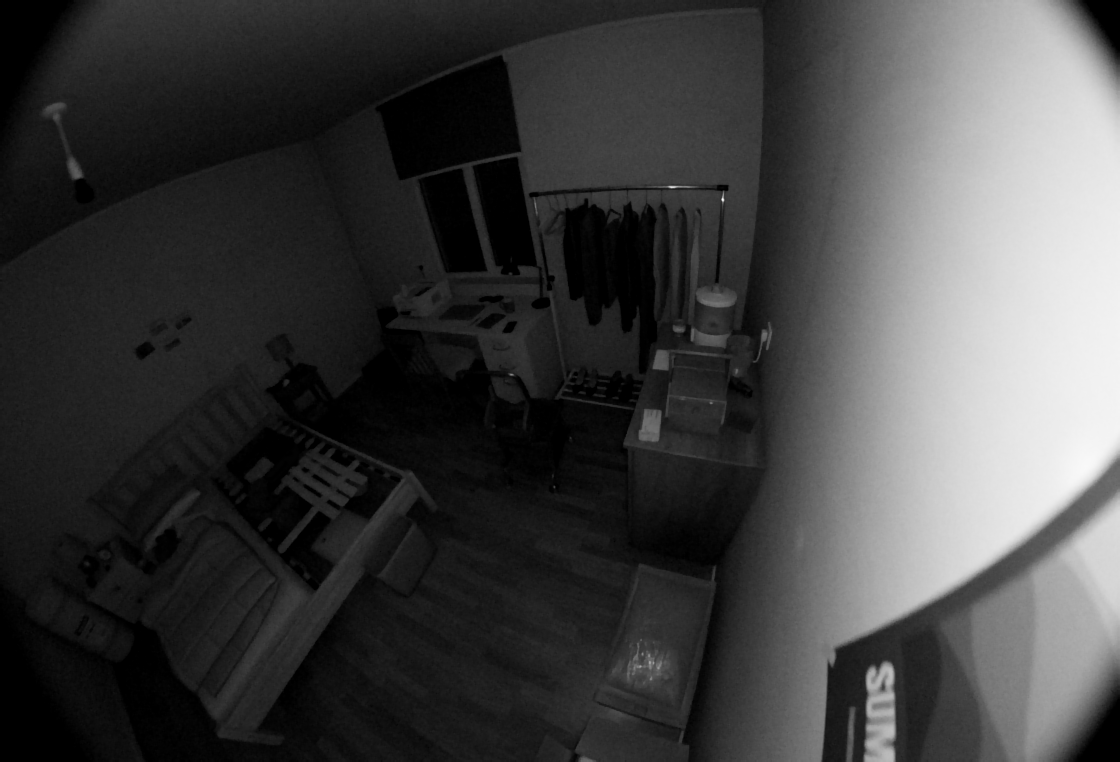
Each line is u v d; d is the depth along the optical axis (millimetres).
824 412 573
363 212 2749
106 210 1053
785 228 1005
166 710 807
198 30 415
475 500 2065
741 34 1149
